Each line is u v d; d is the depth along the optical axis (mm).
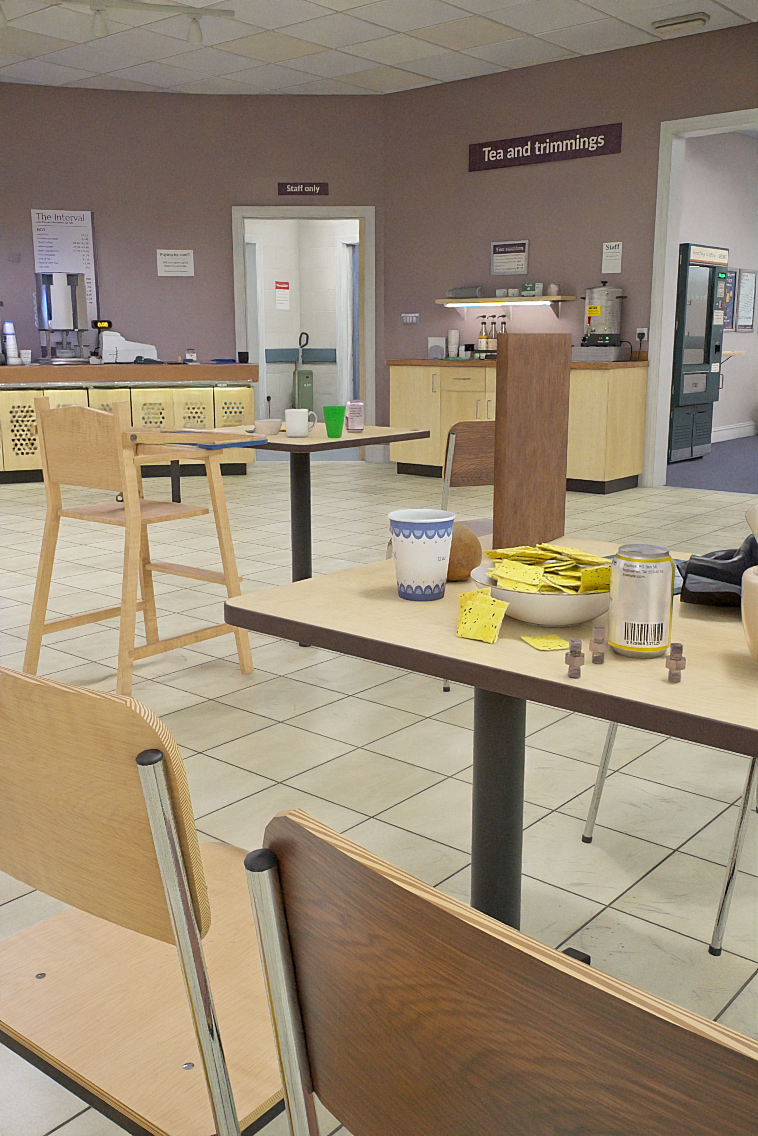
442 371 8023
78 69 7878
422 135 8512
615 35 7008
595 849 2288
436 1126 535
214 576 3460
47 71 7926
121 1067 942
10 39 7076
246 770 2708
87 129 8520
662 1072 408
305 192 8836
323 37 7027
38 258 8567
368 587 1467
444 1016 499
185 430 3692
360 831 2373
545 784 2619
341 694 3280
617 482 7499
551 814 2455
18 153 8393
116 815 785
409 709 3147
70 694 765
